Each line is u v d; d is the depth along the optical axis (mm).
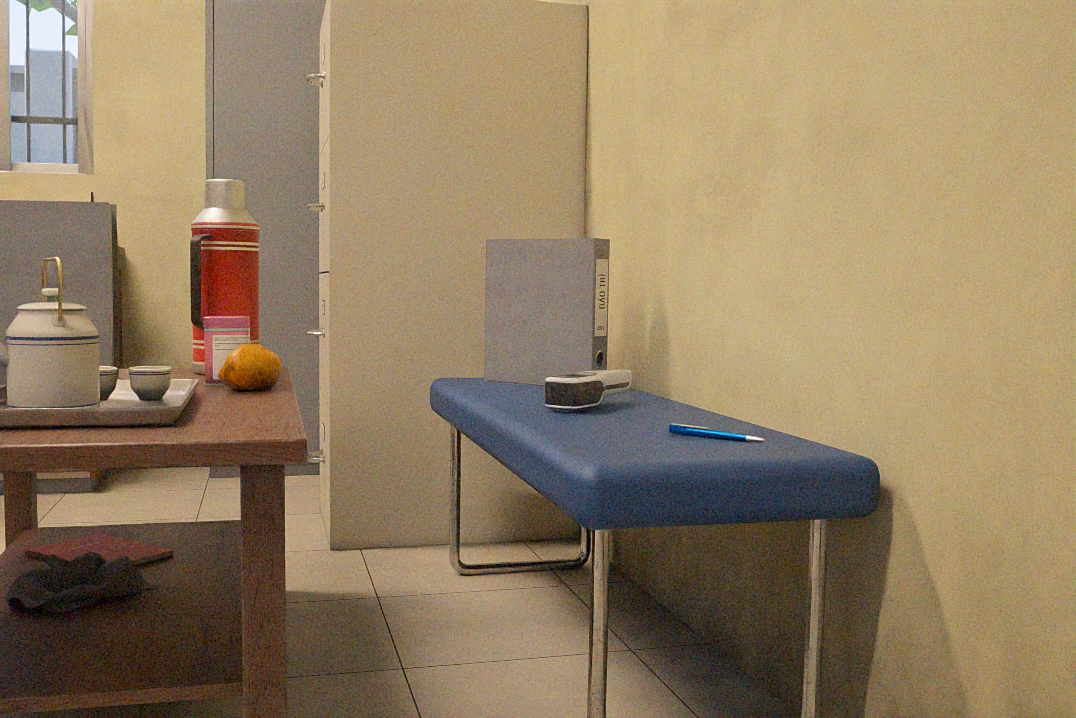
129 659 1294
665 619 1974
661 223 2060
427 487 2495
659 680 1666
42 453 1097
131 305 3633
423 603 2054
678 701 1582
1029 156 1060
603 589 1261
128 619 1447
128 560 1571
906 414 1272
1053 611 1030
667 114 2025
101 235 1632
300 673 1673
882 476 1322
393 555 2413
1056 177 1023
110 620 1441
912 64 1253
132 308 3635
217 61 3223
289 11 3268
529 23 2476
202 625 1429
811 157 1491
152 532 1951
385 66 2397
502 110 2475
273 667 1201
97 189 3576
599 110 2438
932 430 1222
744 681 1665
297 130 3301
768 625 1627
